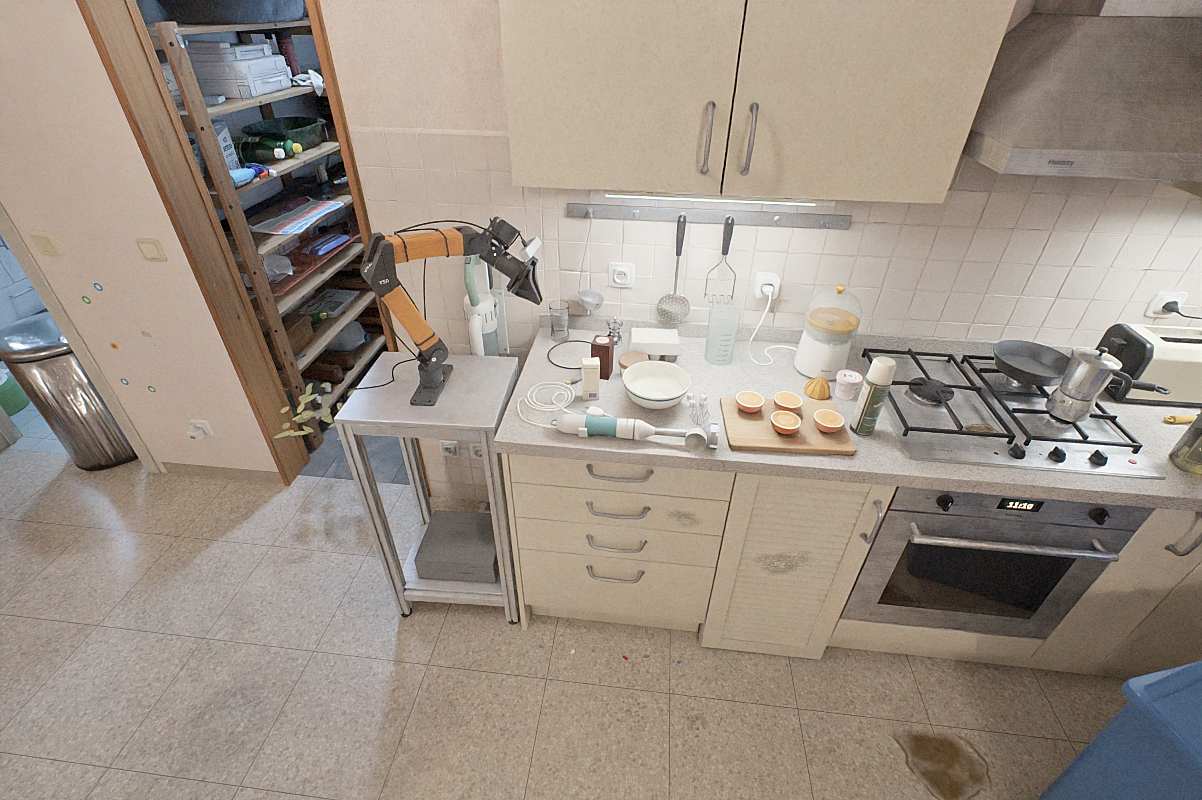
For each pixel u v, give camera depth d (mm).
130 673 1835
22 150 1776
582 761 1636
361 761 1631
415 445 1981
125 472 2600
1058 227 1562
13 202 1885
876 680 1838
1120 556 1459
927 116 1160
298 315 2740
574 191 1655
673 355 1713
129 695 1777
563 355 1763
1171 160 1035
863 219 1609
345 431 1523
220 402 2306
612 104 1213
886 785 1593
